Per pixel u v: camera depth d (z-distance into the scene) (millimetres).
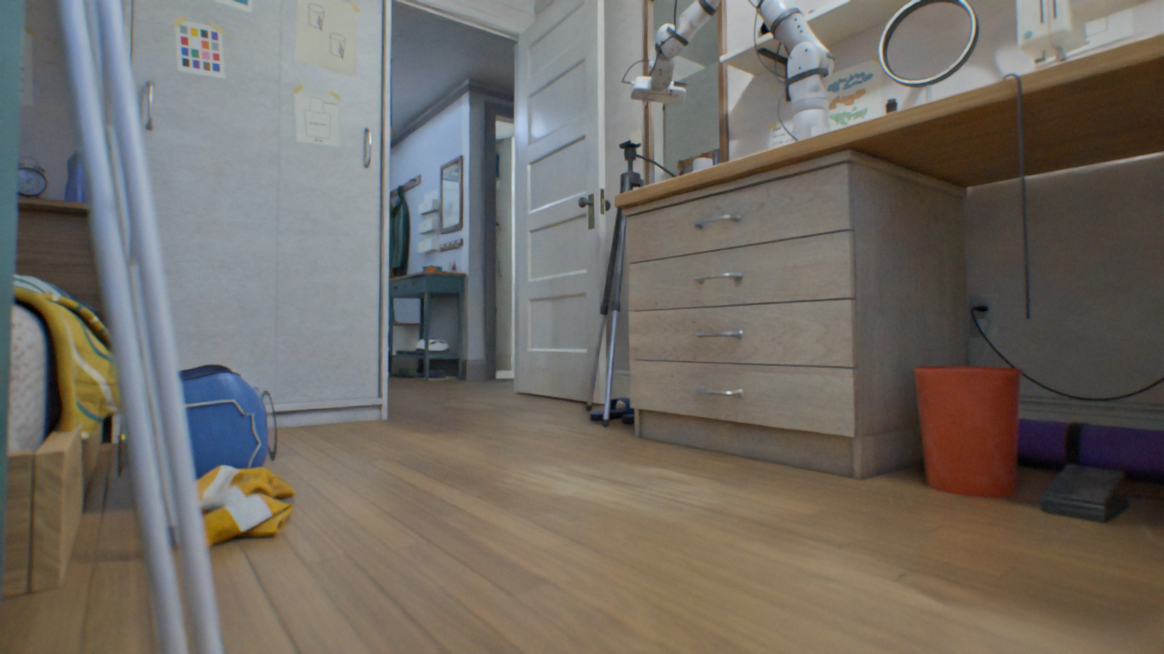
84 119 454
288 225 2180
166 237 1938
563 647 603
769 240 1475
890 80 1866
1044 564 814
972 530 958
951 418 1174
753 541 911
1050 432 1356
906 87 1826
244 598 723
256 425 1205
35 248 2166
